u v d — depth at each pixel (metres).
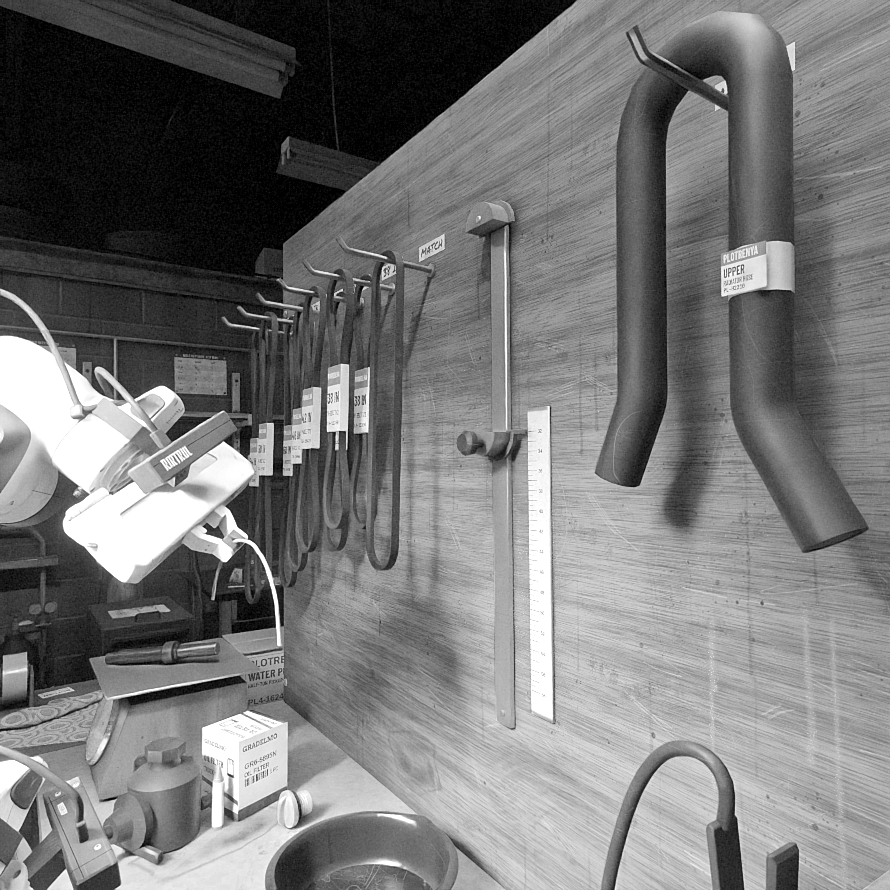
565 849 0.788
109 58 5.152
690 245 0.650
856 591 0.522
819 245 0.548
